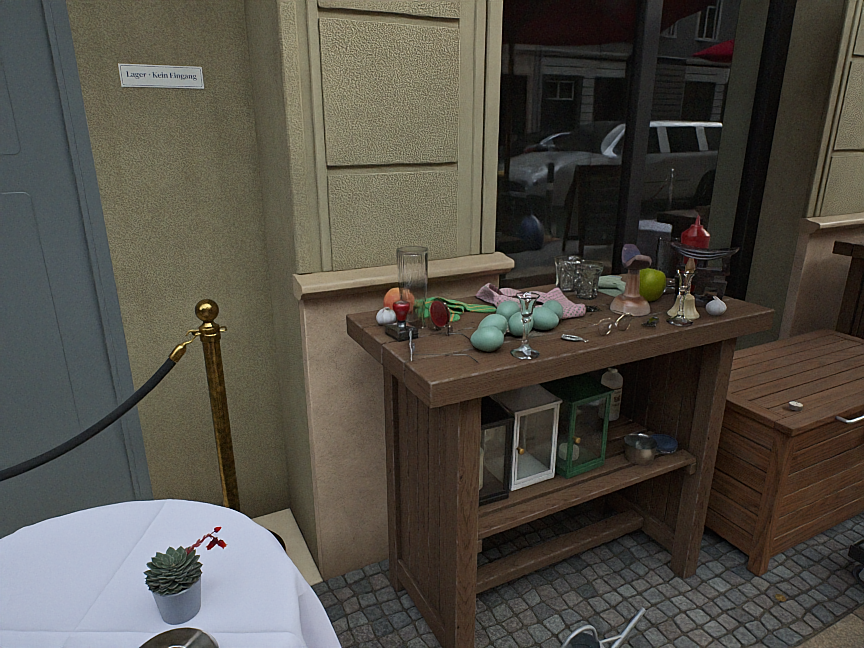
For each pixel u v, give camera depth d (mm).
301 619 969
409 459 1657
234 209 1891
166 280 1858
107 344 1831
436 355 1343
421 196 1739
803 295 2746
